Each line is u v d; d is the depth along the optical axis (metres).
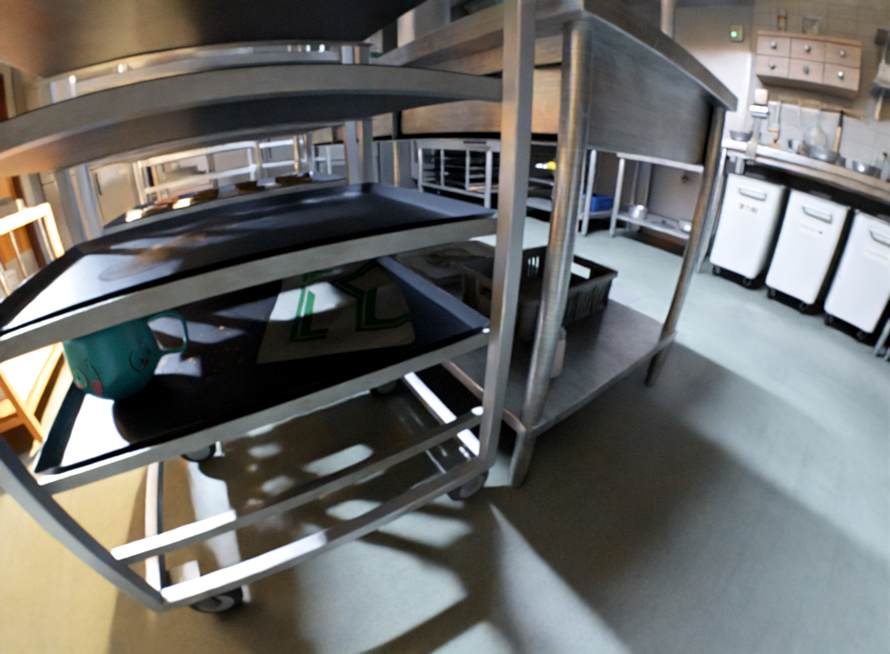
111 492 0.593
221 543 0.549
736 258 1.676
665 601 0.446
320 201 0.618
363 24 0.440
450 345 0.441
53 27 0.169
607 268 0.975
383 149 4.108
